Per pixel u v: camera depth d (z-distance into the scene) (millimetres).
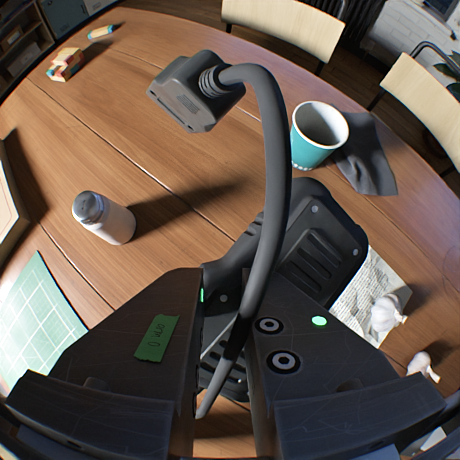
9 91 1233
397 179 390
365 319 336
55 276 321
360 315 337
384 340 331
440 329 337
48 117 381
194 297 81
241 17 622
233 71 61
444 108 518
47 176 354
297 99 411
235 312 113
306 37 599
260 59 431
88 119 382
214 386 94
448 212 387
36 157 361
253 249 114
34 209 340
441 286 354
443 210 387
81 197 239
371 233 365
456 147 559
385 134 411
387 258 358
